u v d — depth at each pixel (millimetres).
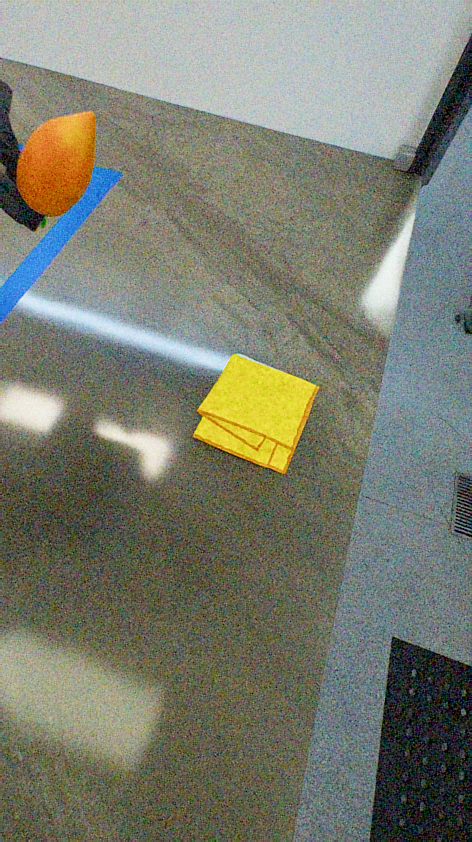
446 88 511
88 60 640
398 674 954
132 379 410
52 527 339
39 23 614
